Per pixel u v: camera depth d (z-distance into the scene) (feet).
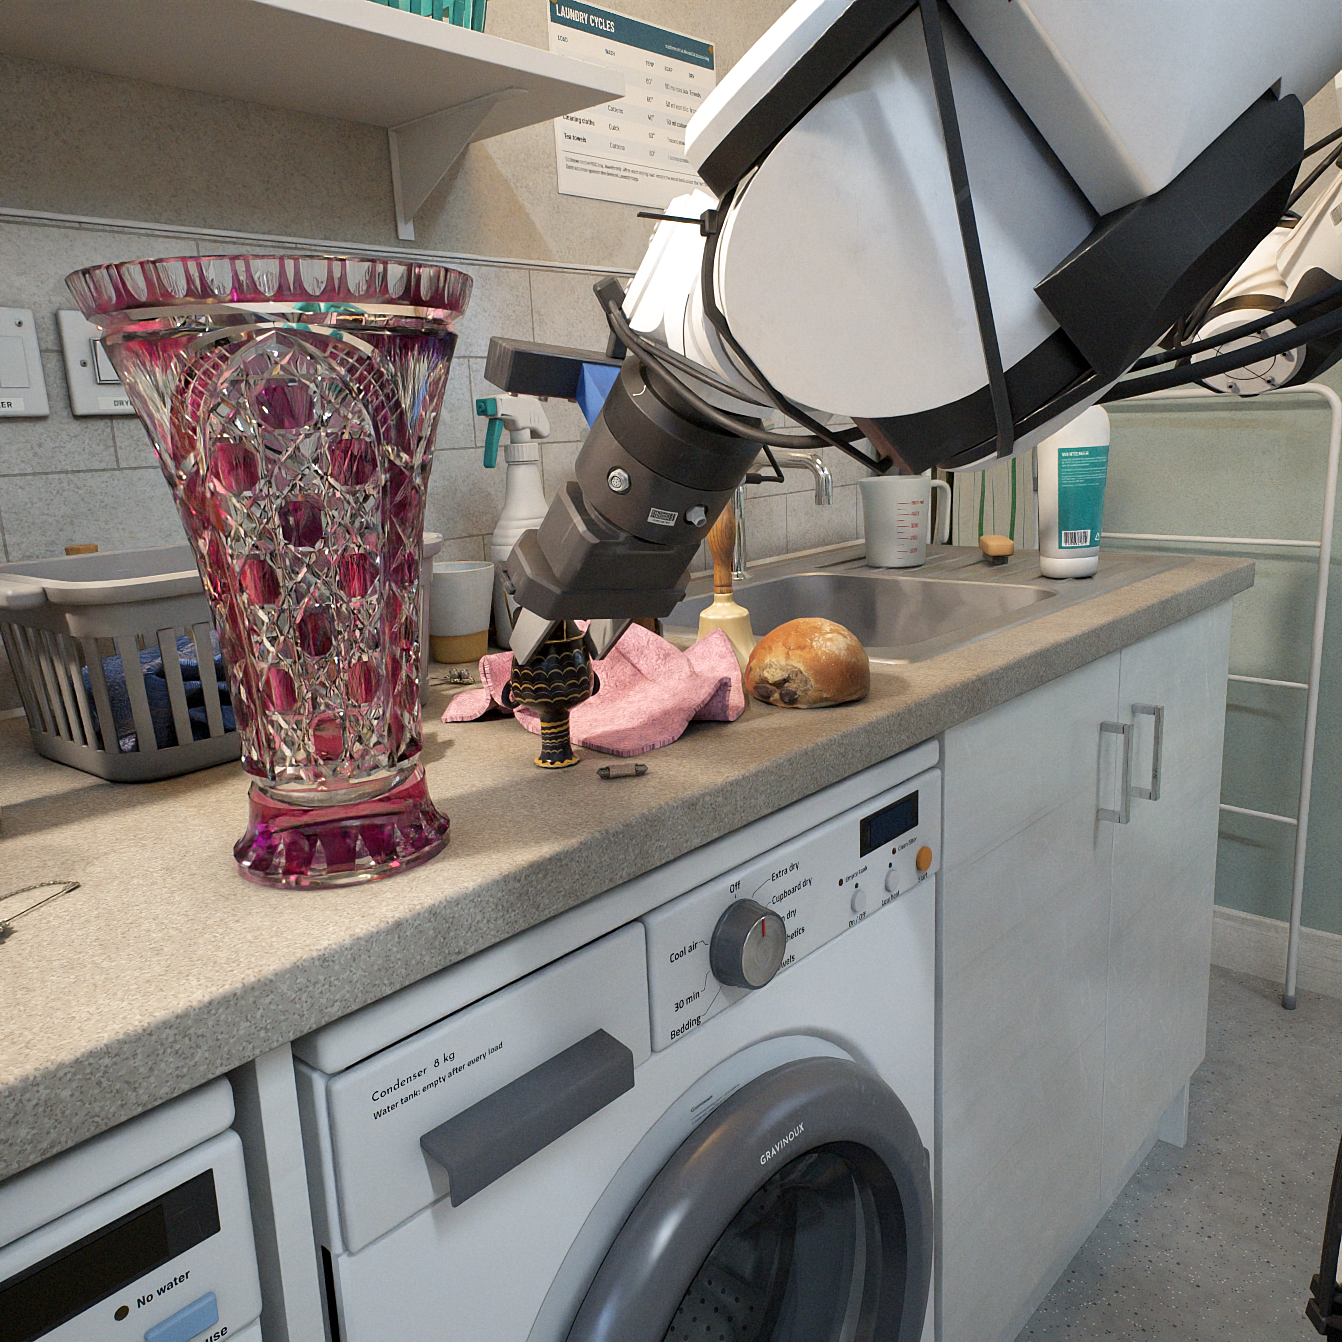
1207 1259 4.983
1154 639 4.394
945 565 5.385
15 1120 1.385
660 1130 2.485
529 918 1.983
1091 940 4.253
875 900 2.976
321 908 1.813
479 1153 1.906
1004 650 3.449
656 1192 2.340
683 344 1.618
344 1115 1.797
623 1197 2.419
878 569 5.303
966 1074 3.562
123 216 3.280
